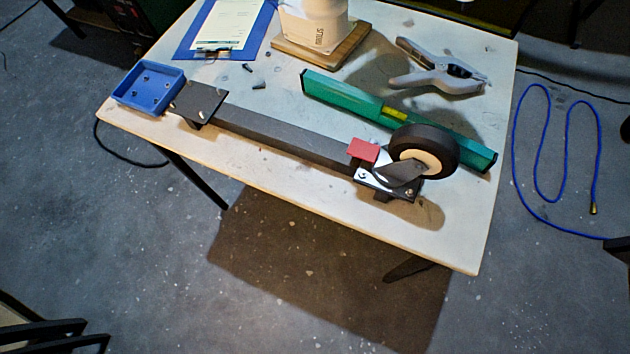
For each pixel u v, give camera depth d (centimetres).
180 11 135.7
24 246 134.1
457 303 111.4
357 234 126.2
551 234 118.6
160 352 111.0
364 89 59.3
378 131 55.1
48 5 175.4
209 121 57.2
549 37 166.9
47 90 179.7
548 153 134.5
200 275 123.4
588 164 130.5
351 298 115.9
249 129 52.5
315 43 61.4
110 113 62.6
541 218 120.5
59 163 153.7
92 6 176.8
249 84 62.0
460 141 47.5
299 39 62.6
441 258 45.1
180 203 137.7
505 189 128.9
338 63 60.8
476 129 54.0
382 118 53.5
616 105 143.1
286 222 130.5
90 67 185.3
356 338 109.6
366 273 119.5
